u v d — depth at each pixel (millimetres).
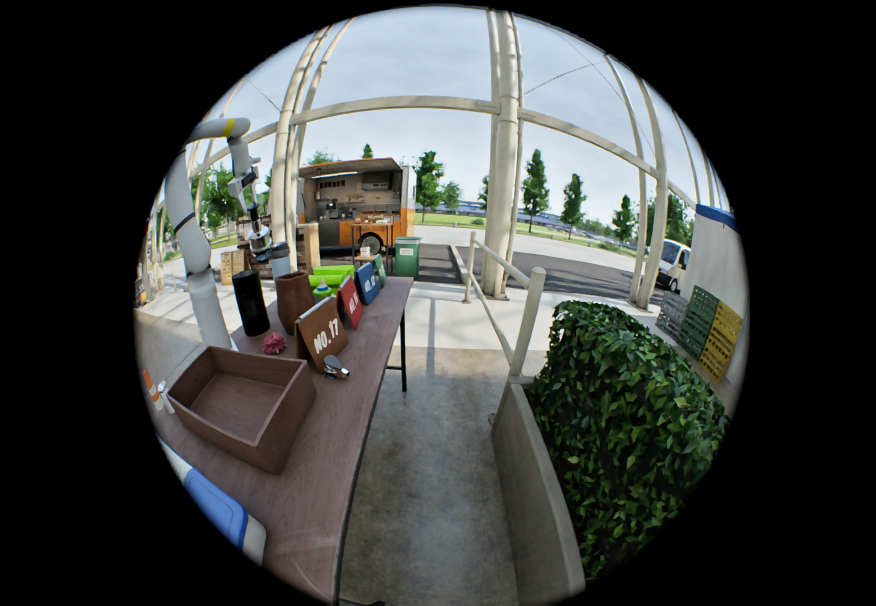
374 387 464
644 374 340
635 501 242
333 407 397
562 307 685
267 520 159
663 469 200
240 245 3072
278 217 2515
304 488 235
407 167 4252
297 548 139
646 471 256
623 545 172
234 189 454
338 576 123
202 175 2281
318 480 255
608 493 325
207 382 341
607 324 565
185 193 215
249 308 534
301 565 114
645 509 198
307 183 4351
